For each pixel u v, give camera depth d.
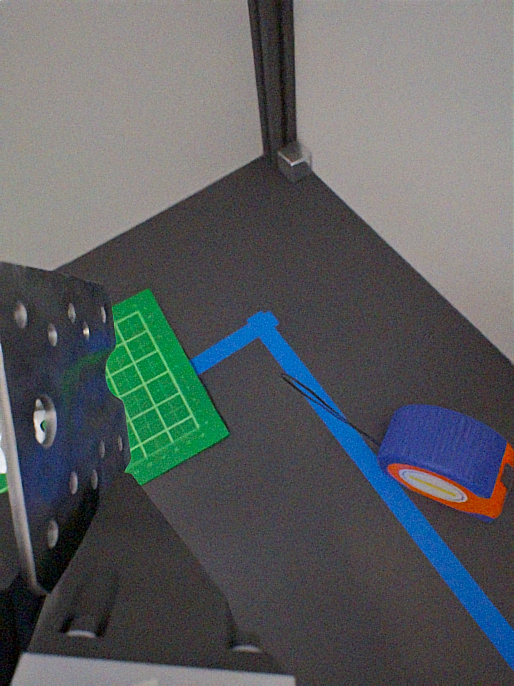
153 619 0.084
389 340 0.440
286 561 0.365
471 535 0.360
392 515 0.372
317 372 0.433
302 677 0.331
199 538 0.379
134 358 0.455
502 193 0.326
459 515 0.367
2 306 0.086
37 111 0.388
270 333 0.456
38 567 0.089
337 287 0.471
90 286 0.142
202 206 0.538
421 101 0.344
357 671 0.329
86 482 0.120
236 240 0.511
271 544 0.372
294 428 0.412
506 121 0.293
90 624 0.081
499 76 0.281
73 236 0.501
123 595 0.089
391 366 0.428
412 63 0.332
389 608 0.344
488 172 0.327
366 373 0.427
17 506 0.086
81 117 0.411
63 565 0.101
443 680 0.322
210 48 0.430
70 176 0.447
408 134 0.375
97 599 0.091
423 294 0.458
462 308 0.438
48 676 0.070
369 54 0.364
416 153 0.379
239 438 0.413
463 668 0.323
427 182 0.386
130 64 0.401
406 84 0.348
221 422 0.417
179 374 0.442
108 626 0.081
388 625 0.339
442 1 0.286
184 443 0.412
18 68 0.357
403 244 0.465
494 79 0.285
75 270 0.515
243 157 0.551
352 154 0.457
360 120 0.418
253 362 0.444
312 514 0.378
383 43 0.346
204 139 0.501
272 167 0.554
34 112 0.387
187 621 0.085
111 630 0.080
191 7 0.394
